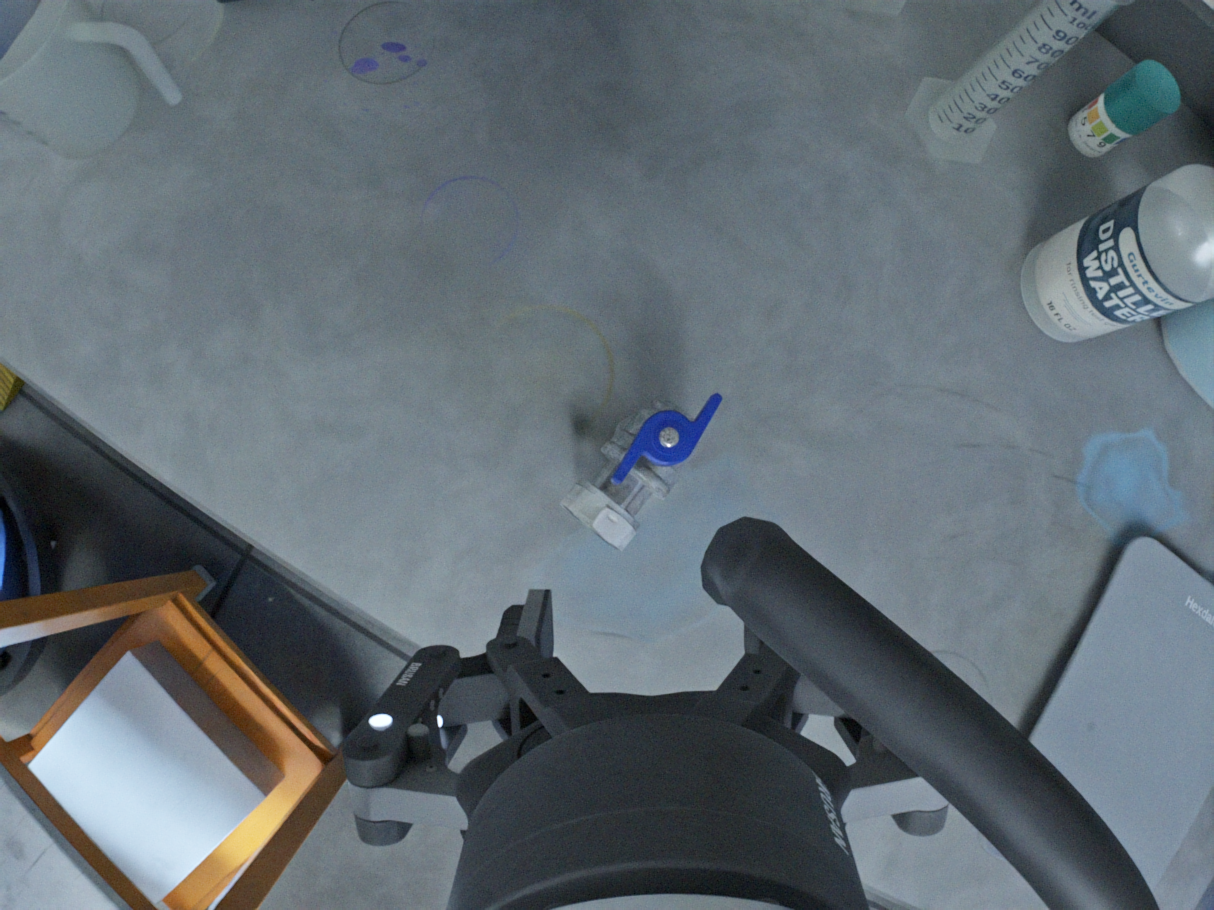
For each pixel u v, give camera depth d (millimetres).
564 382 517
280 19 523
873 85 540
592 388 518
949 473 525
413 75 525
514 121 526
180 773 1023
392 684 227
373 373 512
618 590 511
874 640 59
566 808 139
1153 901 51
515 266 520
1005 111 545
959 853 510
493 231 521
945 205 537
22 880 530
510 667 227
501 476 512
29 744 1104
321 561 503
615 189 526
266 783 1061
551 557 510
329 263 515
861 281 530
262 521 503
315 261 514
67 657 1331
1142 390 537
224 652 1150
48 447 1352
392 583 505
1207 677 509
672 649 510
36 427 1353
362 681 1357
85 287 506
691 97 533
